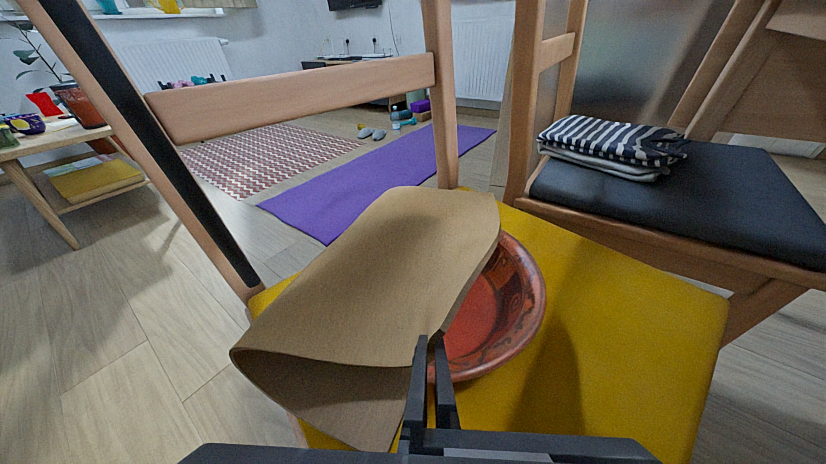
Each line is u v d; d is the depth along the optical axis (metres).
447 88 0.405
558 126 0.586
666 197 0.421
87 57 0.064
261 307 0.294
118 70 0.069
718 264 0.385
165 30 2.099
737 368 0.633
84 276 1.015
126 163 1.432
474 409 0.205
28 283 1.001
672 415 0.195
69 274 1.029
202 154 2.015
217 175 1.690
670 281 0.291
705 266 0.395
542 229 0.375
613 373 0.220
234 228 1.215
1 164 0.959
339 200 1.351
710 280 0.402
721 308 0.262
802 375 0.613
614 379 0.217
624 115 0.794
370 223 0.230
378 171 1.599
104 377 0.700
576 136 0.536
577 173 0.501
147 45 1.990
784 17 0.429
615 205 0.418
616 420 0.195
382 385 0.162
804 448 0.514
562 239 0.356
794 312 0.738
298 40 2.908
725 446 0.522
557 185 0.469
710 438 0.533
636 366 0.224
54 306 0.904
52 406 0.650
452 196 0.273
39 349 0.777
